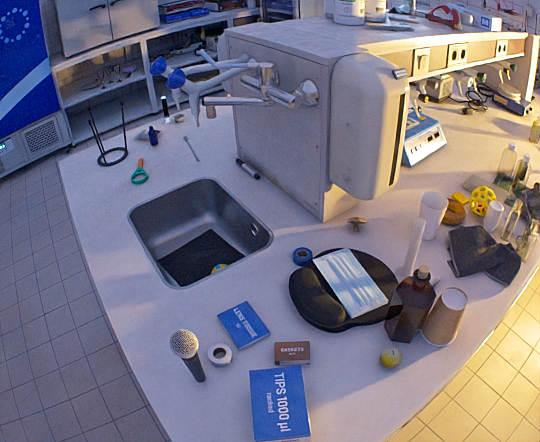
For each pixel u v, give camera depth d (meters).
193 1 3.707
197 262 1.129
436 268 0.871
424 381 0.643
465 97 1.711
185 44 4.051
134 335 0.770
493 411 1.275
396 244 0.946
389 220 1.019
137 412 1.439
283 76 0.896
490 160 1.240
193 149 1.374
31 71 2.653
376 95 0.703
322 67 0.761
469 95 1.737
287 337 0.760
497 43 1.253
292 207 1.085
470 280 0.828
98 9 2.876
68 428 1.320
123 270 0.925
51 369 1.576
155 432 1.364
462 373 1.479
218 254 1.168
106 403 1.461
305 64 0.805
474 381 1.430
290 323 0.787
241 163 1.248
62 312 1.881
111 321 0.799
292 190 1.097
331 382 0.670
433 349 0.698
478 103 1.553
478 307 0.763
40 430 1.274
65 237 2.389
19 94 2.685
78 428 1.330
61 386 1.504
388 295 0.809
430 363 0.673
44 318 1.839
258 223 1.045
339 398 0.641
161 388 0.669
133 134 1.519
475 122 1.484
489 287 0.802
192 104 0.883
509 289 0.787
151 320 0.803
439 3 2.616
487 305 0.762
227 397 0.656
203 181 1.228
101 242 1.010
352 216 1.041
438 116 1.522
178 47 4.027
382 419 0.594
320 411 0.623
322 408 0.627
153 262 0.942
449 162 1.233
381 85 0.699
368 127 0.751
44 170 3.152
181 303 0.840
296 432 0.516
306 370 0.696
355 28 0.981
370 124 0.745
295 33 0.928
